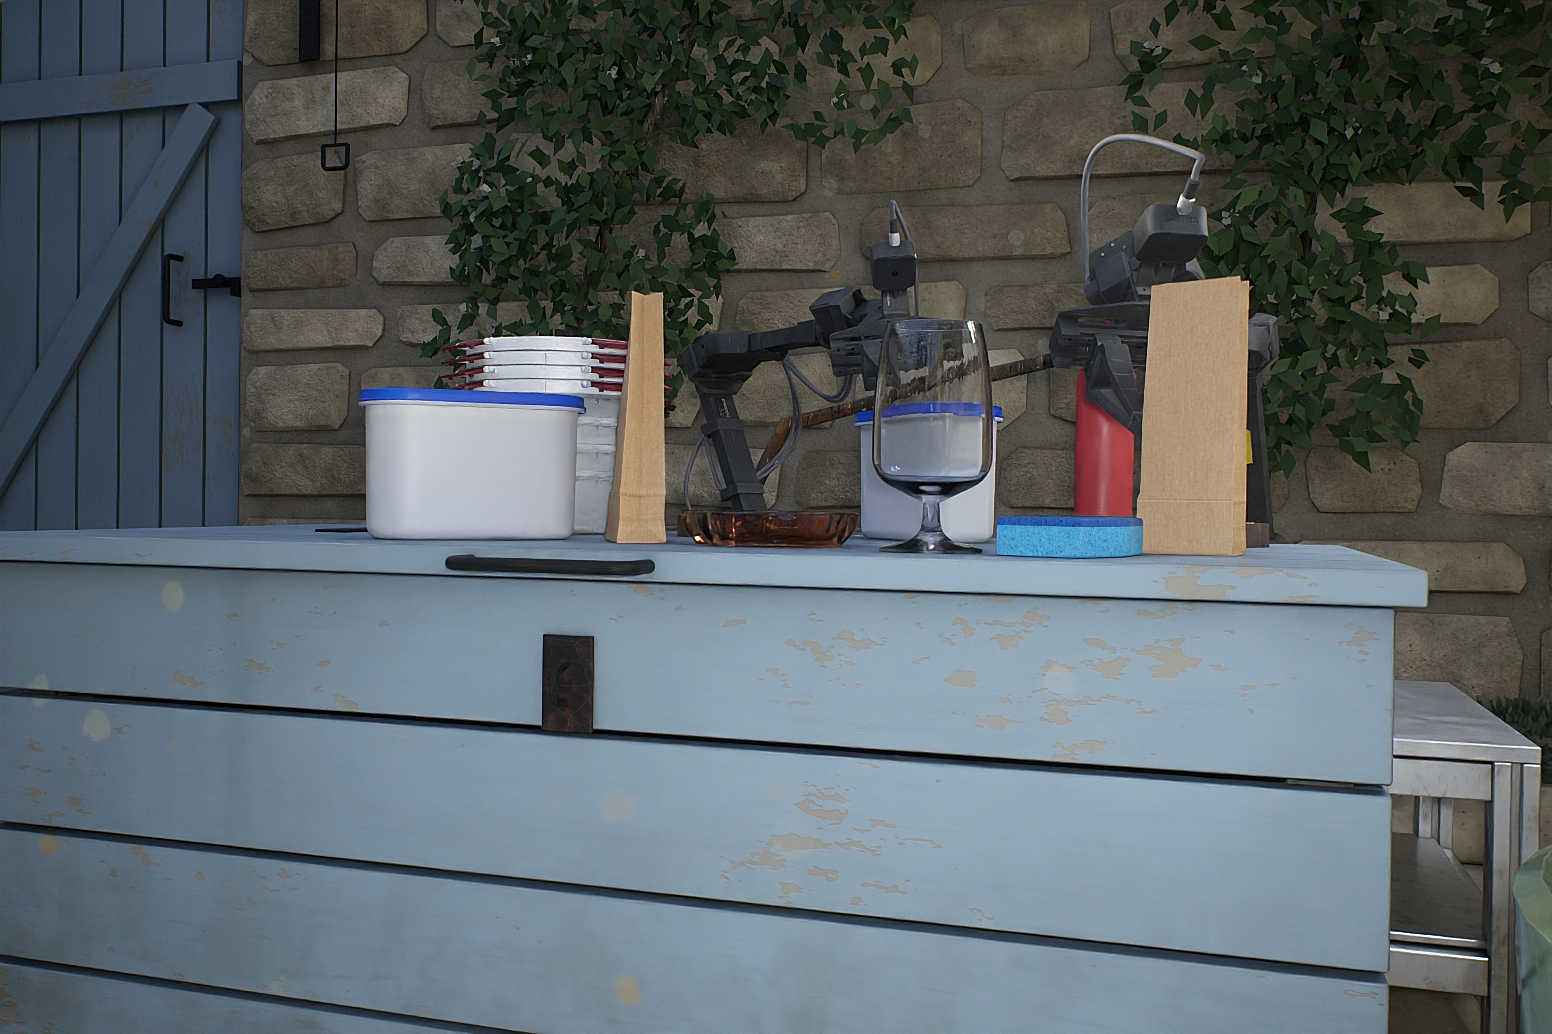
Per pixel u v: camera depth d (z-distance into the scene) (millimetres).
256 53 2969
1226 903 840
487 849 998
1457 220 2236
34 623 1128
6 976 1139
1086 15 2431
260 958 1060
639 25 2567
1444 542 2253
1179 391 992
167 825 1087
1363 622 815
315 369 2927
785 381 2596
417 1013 1017
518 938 991
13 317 3259
